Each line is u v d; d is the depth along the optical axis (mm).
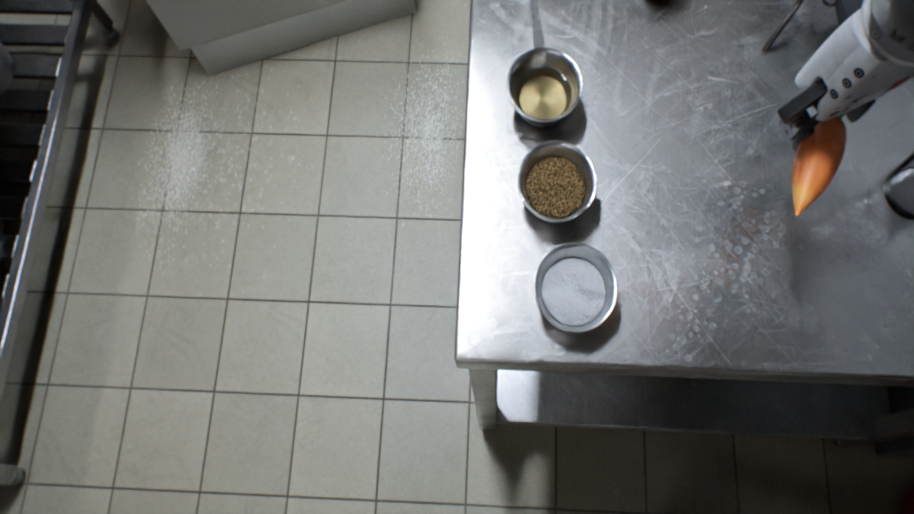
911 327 733
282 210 1680
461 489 1482
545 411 1338
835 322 736
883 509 1450
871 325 734
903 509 1433
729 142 800
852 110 689
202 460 1513
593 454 1496
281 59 1807
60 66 1615
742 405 1332
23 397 1564
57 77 1607
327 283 1624
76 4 1665
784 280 751
